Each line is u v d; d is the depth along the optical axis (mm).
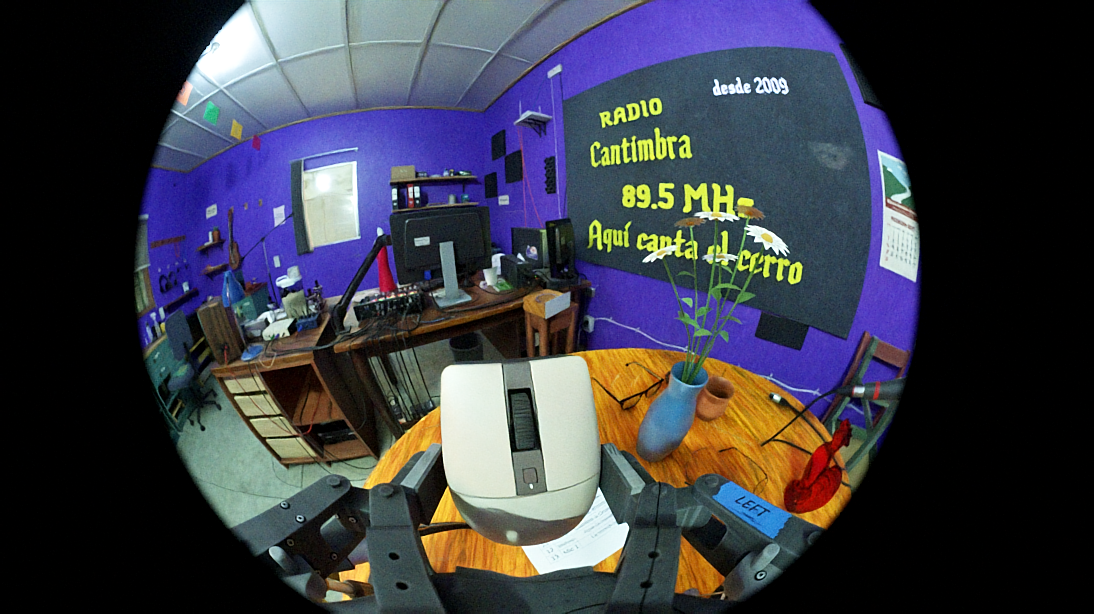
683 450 279
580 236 1530
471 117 2406
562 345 1468
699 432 305
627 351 634
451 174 2407
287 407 522
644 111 888
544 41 1118
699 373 258
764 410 273
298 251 1626
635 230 1154
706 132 671
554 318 977
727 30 301
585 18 808
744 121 496
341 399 707
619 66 905
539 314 930
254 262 1288
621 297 1351
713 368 478
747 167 566
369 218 2087
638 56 779
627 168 1098
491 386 74
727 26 284
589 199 1390
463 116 2349
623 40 790
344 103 1384
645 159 984
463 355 1443
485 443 62
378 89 1397
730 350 773
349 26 479
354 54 777
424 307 1014
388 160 2038
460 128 2379
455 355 1466
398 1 458
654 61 723
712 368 480
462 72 1494
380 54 912
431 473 58
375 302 868
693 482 205
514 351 1265
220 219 822
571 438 66
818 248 354
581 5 680
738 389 372
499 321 1077
